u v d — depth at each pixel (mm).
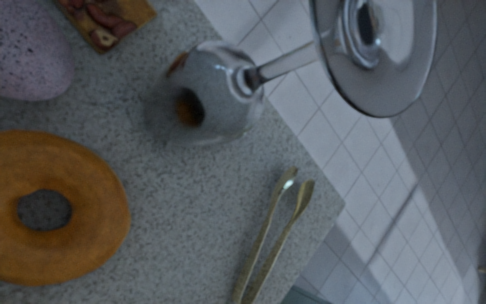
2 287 229
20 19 170
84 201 218
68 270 218
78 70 232
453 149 2099
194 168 291
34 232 214
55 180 208
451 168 2124
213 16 1106
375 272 1850
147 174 269
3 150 190
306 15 1311
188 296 308
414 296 2130
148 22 252
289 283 377
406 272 2029
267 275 335
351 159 1590
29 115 221
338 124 1505
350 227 1668
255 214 335
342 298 1725
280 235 350
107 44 228
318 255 1572
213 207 308
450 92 1972
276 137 334
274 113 328
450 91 1970
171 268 294
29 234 209
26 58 175
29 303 239
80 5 219
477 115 2195
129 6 237
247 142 316
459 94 2030
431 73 1835
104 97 243
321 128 1452
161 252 287
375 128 1650
